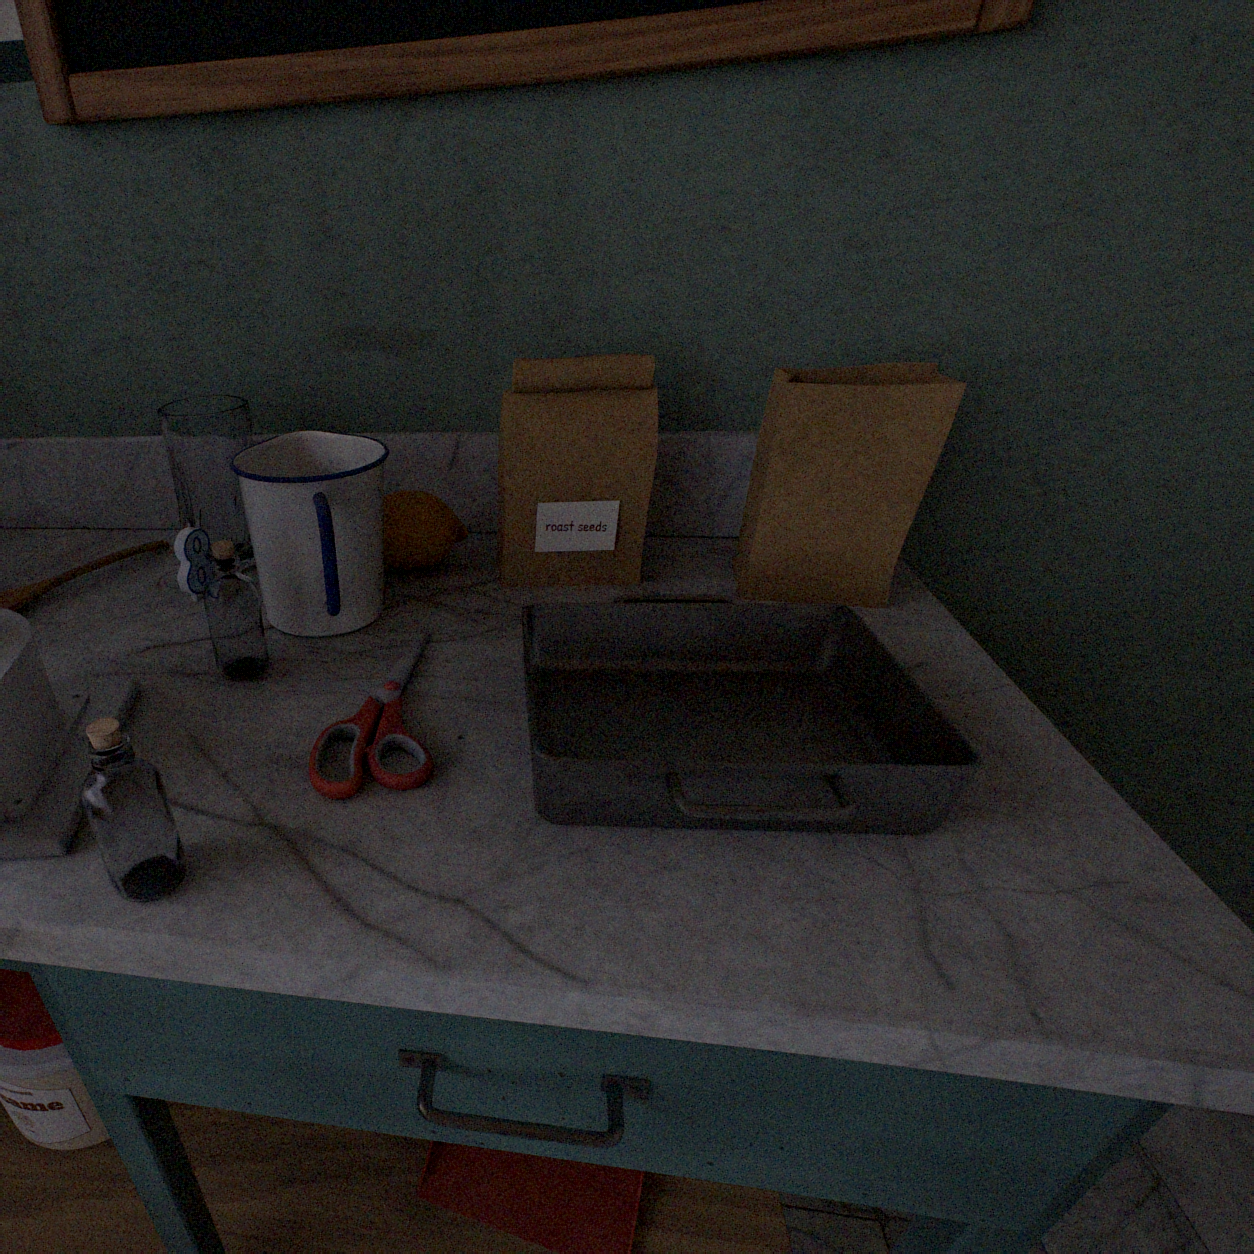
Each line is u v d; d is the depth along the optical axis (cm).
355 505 57.8
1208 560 71.4
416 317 71.2
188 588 68.7
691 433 71.5
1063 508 70.9
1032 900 37.7
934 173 59.4
